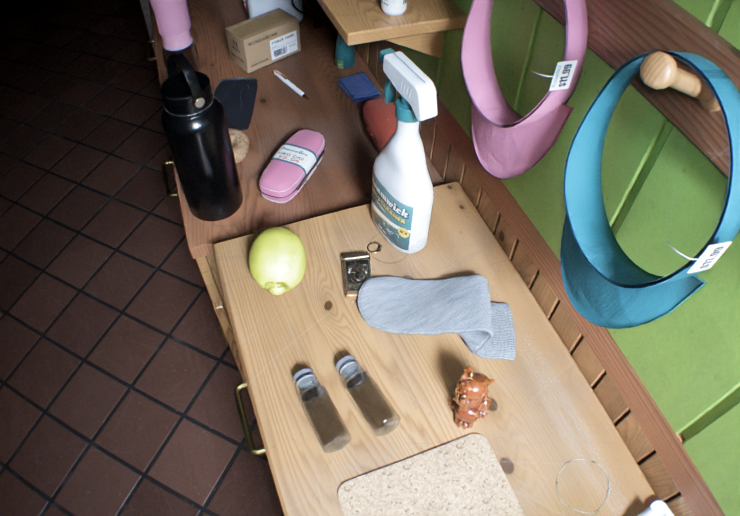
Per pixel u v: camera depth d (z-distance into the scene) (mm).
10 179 2102
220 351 1652
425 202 682
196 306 1749
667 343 498
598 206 491
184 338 1674
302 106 1031
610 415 624
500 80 660
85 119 2354
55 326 1676
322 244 768
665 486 546
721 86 315
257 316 691
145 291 1777
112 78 2563
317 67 1119
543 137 548
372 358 660
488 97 610
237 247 760
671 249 463
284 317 692
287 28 1092
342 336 678
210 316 1728
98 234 1925
